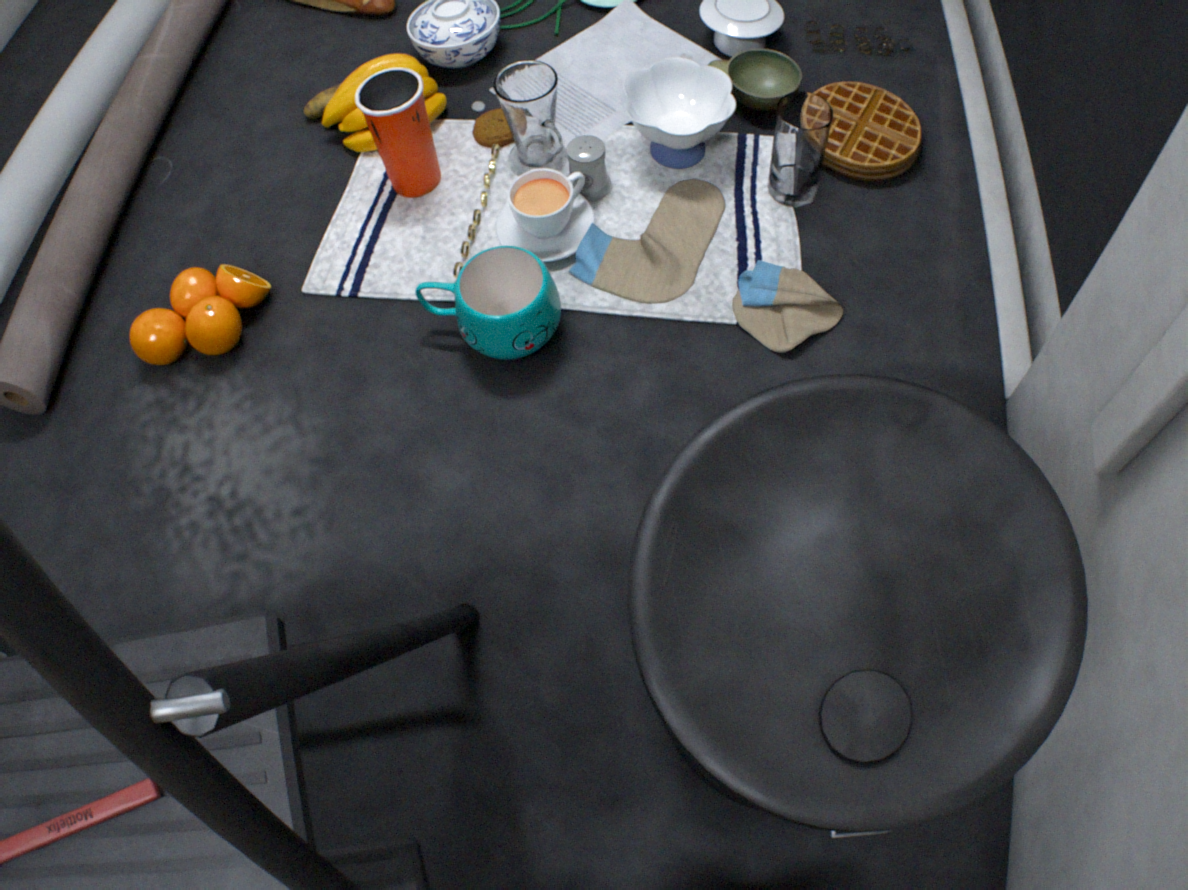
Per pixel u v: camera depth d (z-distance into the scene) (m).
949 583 0.556
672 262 1.110
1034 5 1.037
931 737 0.515
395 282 1.142
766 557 0.575
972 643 0.540
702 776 0.798
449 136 1.254
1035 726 0.507
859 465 0.599
